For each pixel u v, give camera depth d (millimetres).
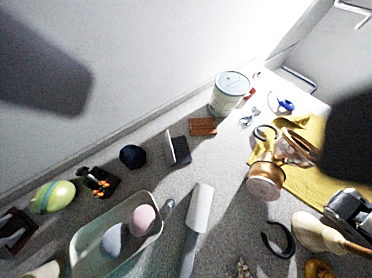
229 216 281
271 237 262
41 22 136
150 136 384
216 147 361
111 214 280
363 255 181
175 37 247
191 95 440
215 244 258
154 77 293
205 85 446
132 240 261
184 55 297
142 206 258
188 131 389
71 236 270
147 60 248
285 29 525
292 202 291
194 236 238
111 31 179
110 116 304
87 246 258
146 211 248
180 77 351
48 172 302
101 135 338
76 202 301
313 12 566
